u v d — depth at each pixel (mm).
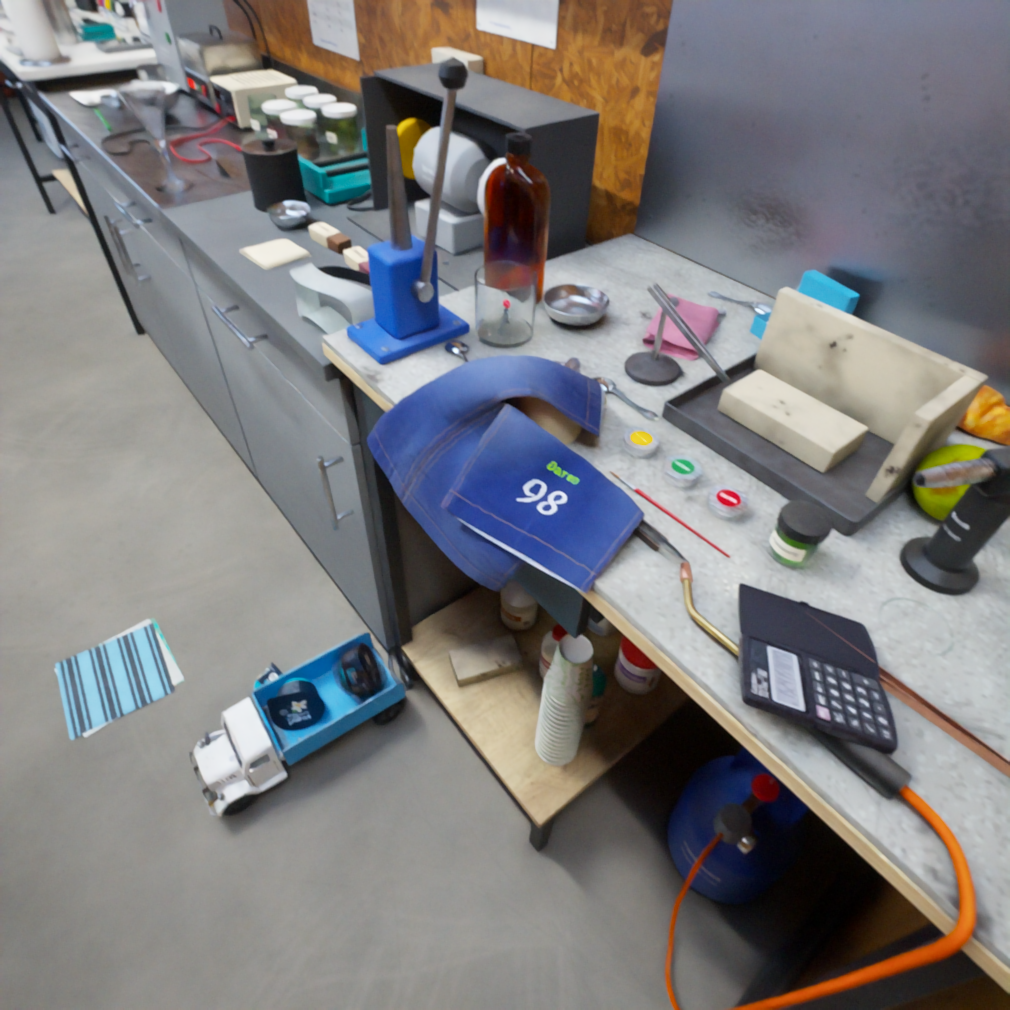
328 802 1294
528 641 1379
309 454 1247
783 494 652
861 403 722
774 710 450
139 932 1129
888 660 521
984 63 661
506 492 640
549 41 1089
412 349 824
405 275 771
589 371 810
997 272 729
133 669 1492
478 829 1265
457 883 1196
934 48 688
